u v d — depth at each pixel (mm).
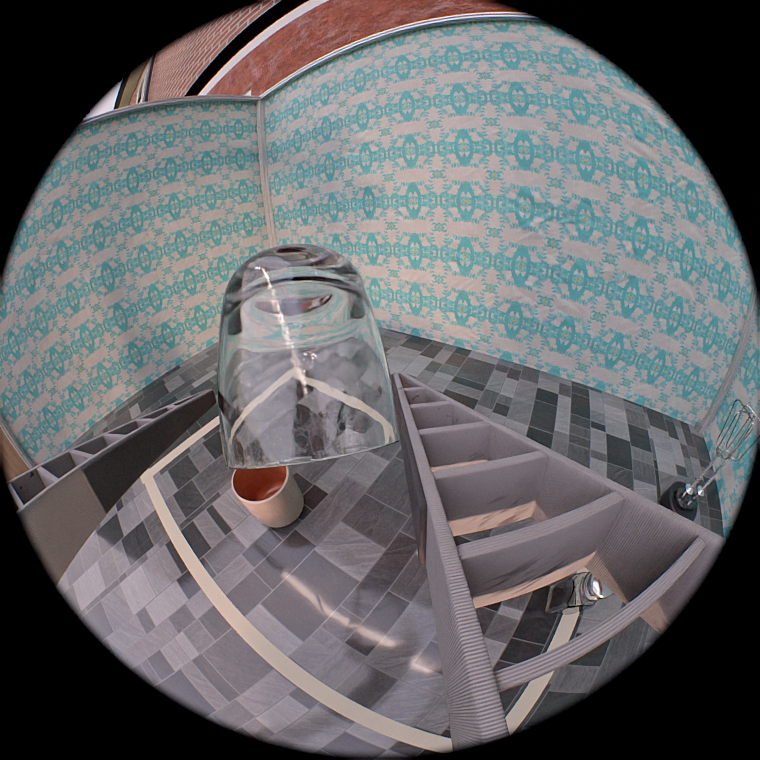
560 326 489
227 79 640
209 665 116
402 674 141
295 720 76
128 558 207
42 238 181
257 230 808
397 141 465
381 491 357
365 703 108
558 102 222
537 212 399
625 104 124
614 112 157
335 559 272
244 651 150
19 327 183
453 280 595
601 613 135
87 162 200
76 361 391
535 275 472
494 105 303
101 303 431
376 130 469
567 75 160
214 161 554
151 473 362
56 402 334
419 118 403
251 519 315
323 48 429
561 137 273
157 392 589
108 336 476
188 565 235
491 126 340
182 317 684
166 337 652
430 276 624
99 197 299
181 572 222
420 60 291
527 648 138
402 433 56
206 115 429
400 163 497
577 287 425
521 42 149
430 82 327
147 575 198
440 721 77
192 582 214
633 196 247
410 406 66
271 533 299
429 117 391
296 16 294
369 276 729
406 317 730
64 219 227
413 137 441
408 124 424
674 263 245
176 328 676
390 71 340
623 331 393
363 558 273
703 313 226
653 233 254
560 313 476
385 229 622
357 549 284
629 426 377
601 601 150
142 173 380
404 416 61
